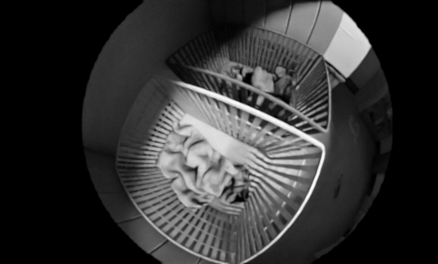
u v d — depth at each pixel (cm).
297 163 43.9
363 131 43.1
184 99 25.0
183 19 18.2
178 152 28.6
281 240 26.7
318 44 19.3
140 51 13.7
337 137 45.7
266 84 35.0
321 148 12.2
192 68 18.1
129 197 9.2
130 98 19.6
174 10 10.8
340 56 17.4
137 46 11.1
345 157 40.3
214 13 23.9
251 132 23.1
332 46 16.9
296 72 33.8
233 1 15.7
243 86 15.9
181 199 20.1
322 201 33.5
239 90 45.4
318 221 27.3
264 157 36.3
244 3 16.1
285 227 8.5
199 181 23.1
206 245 10.0
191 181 23.2
